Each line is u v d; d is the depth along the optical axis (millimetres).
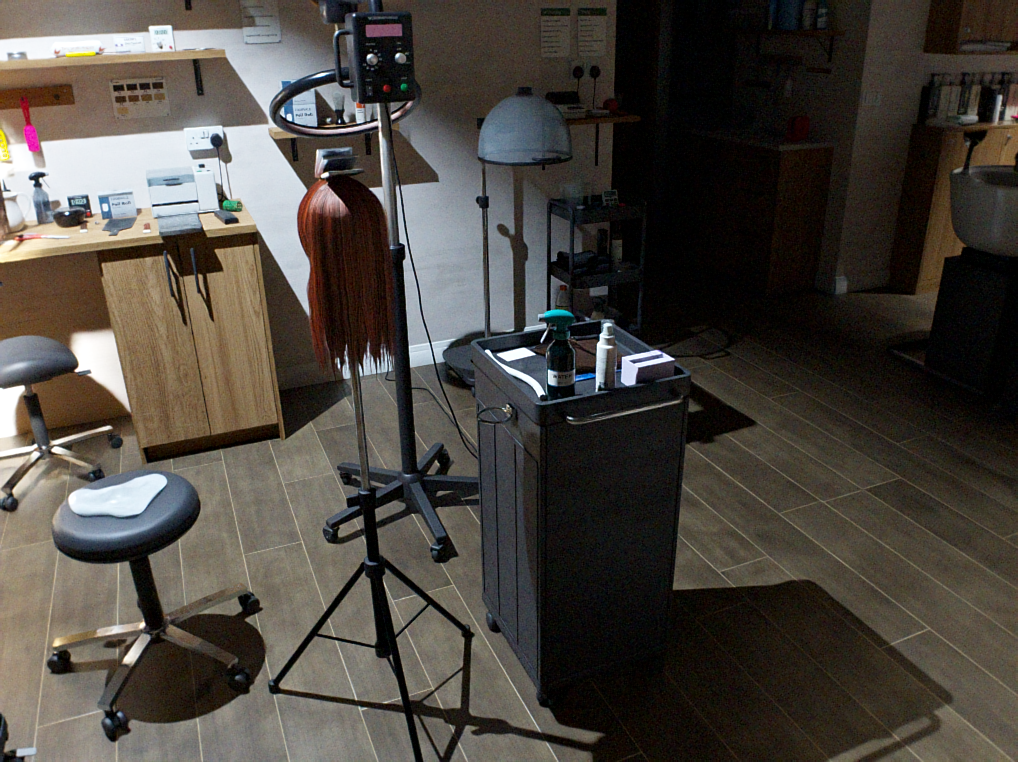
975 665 2102
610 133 4000
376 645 1958
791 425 3391
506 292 4099
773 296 4960
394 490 2760
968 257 3607
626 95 6638
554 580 1817
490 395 1895
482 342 1960
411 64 2254
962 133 4621
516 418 1763
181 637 2106
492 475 1982
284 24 3249
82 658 2182
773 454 3169
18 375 2761
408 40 2226
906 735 1900
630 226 6677
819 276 5057
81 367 3426
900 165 4828
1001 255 3374
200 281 2983
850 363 3987
